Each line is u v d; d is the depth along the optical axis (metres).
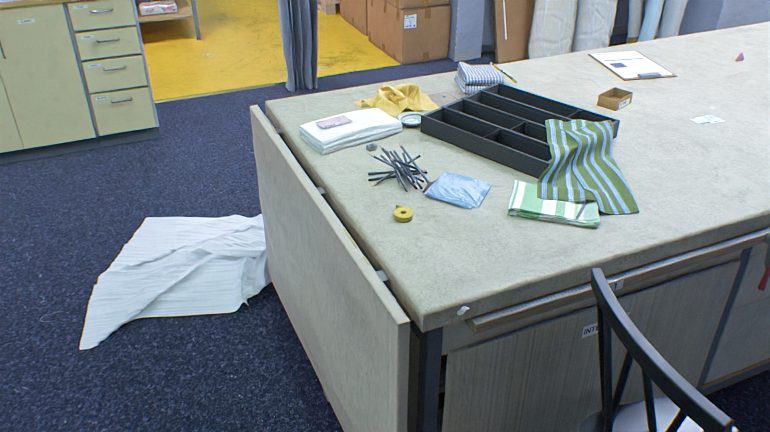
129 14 3.587
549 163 1.866
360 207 1.777
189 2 6.766
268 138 2.207
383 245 1.625
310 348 2.309
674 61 2.785
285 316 2.651
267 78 4.921
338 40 5.707
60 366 2.413
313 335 2.215
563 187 1.849
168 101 4.540
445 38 5.214
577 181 1.893
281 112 2.318
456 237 1.655
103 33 3.581
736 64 2.754
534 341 1.644
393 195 1.831
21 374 2.379
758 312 2.082
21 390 2.315
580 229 1.689
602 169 1.951
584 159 1.985
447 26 5.169
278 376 2.375
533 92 2.485
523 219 1.728
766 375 2.385
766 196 1.833
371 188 1.864
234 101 4.543
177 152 3.883
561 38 4.939
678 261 1.668
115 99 3.776
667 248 1.660
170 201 3.408
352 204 1.790
